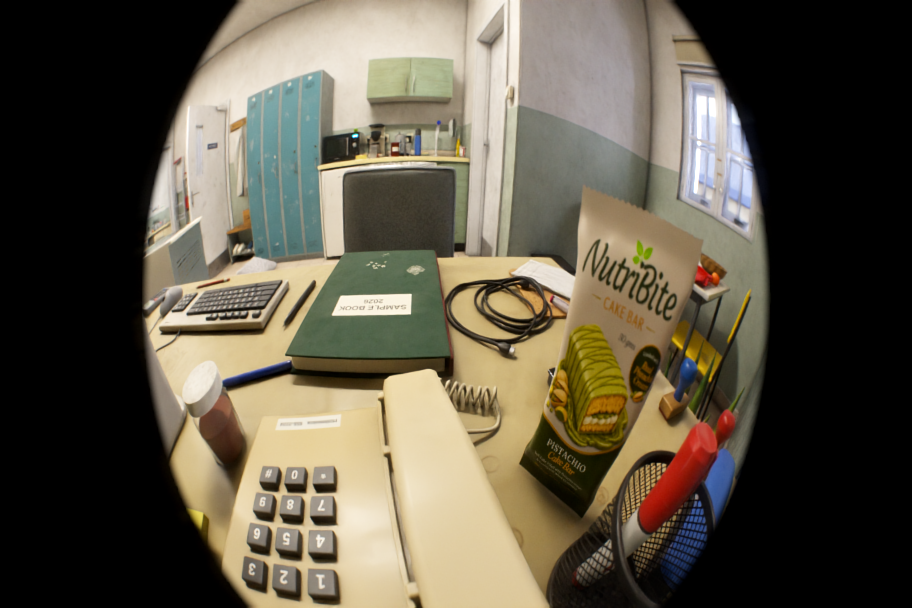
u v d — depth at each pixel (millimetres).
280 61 1955
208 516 81
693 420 194
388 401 161
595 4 1069
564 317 402
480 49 2068
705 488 57
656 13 917
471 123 2528
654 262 90
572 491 150
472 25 2170
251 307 321
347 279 411
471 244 2882
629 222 101
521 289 468
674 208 1456
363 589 78
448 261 569
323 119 2210
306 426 173
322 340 275
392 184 784
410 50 2427
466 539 80
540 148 1506
